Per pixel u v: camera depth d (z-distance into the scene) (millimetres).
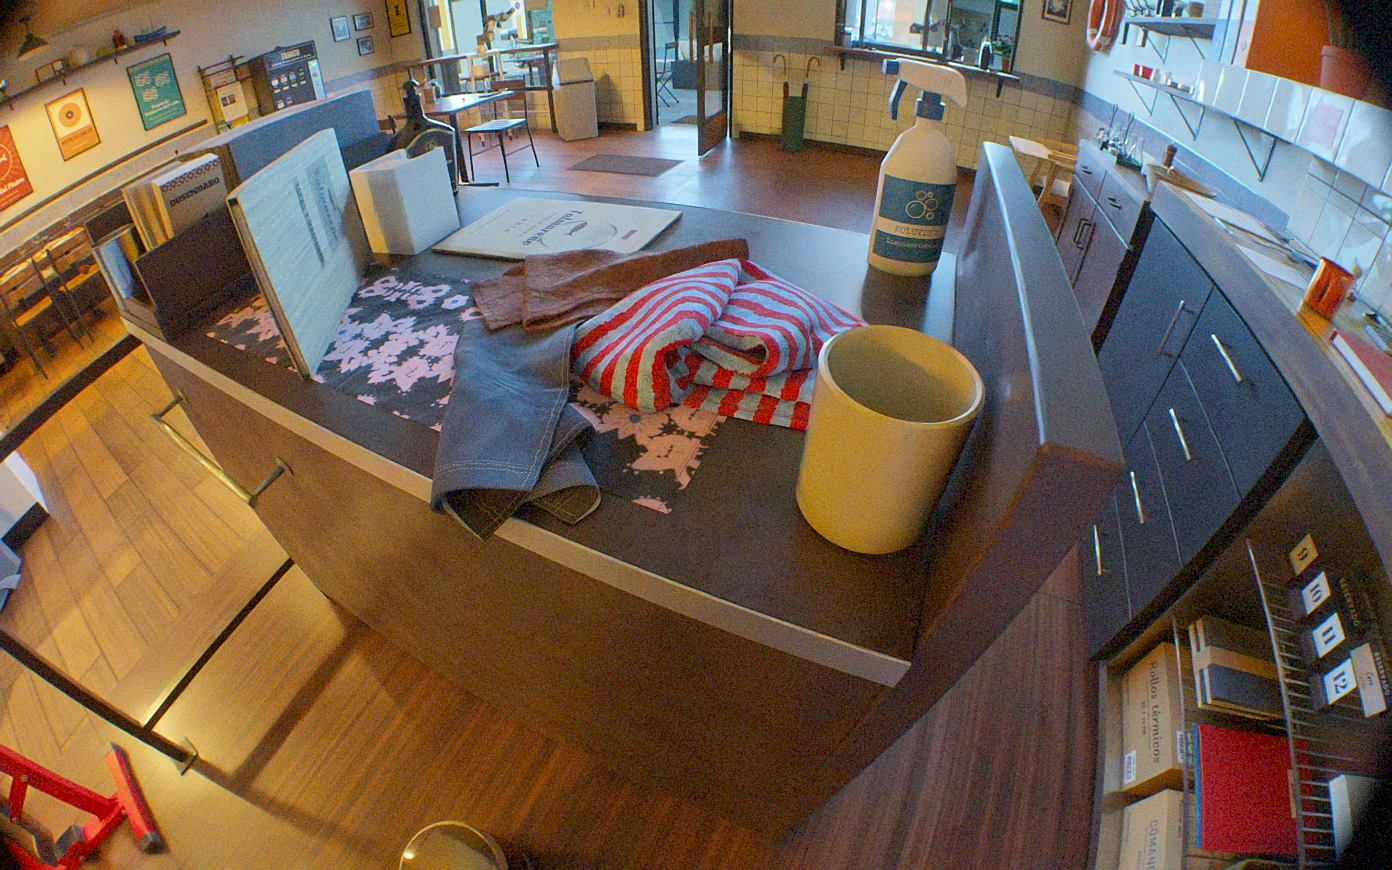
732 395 451
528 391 430
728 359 438
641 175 4085
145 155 3552
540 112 5450
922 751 1051
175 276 585
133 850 732
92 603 1250
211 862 776
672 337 407
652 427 430
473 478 349
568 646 541
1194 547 783
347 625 1306
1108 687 989
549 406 414
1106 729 916
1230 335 782
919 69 475
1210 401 831
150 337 630
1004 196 389
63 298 2984
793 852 915
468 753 1076
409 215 682
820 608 310
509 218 784
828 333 498
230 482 611
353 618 1324
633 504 374
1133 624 944
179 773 919
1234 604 762
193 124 3898
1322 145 474
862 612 306
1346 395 425
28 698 934
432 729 1112
